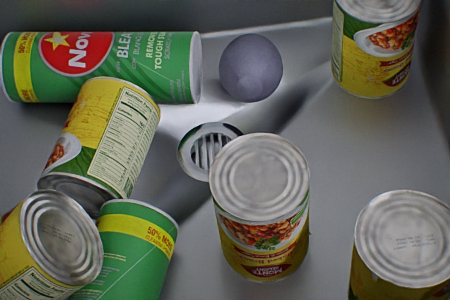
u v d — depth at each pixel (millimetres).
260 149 586
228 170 578
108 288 569
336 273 632
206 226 666
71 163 624
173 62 693
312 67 756
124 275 576
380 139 702
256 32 787
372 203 552
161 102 722
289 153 582
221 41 785
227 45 725
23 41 716
